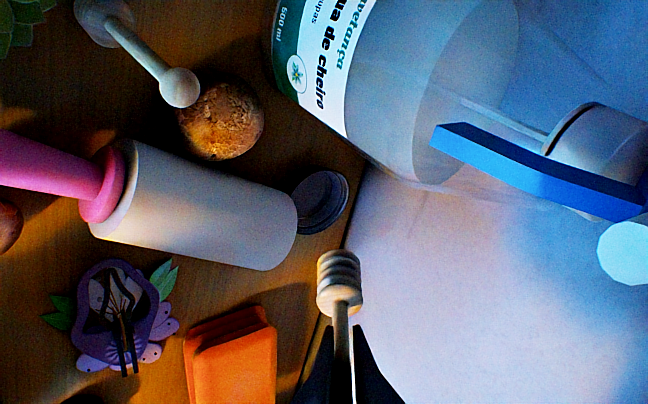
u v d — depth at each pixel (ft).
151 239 0.842
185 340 1.194
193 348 1.189
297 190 1.150
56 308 0.998
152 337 1.140
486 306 1.004
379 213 1.238
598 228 0.821
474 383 1.040
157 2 0.818
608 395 0.824
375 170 1.240
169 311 1.138
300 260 1.290
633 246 0.345
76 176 0.774
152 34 0.838
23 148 0.722
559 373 0.890
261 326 1.236
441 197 1.079
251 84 0.975
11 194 0.849
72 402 1.112
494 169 0.454
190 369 1.224
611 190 0.431
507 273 0.961
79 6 0.741
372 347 1.291
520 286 0.941
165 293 1.099
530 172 0.435
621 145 0.483
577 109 0.526
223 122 0.857
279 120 1.048
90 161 0.860
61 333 1.033
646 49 0.749
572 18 0.834
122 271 1.029
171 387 1.277
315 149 1.136
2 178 0.716
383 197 1.223
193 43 0.880
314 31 0.784
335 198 1.201
